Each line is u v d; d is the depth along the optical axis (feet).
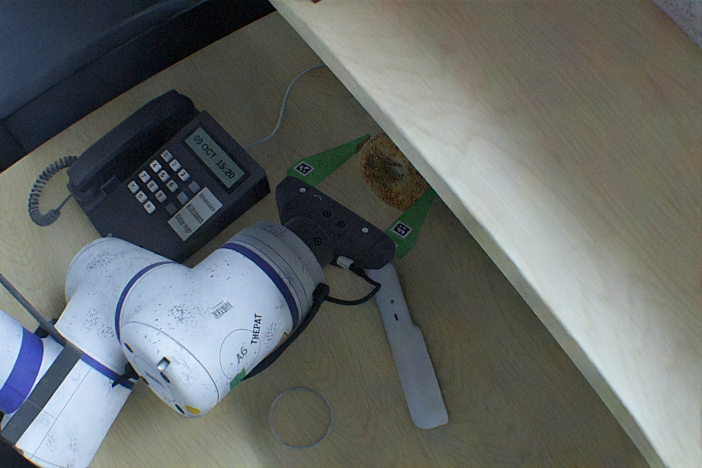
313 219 1.901
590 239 0.994
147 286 1.614
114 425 2.069
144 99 2.648
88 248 1.874
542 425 2.083
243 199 2.303
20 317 2.227
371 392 2.138
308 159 2.113
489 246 1.021
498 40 1.167
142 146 2.439
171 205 2.284
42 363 1.565
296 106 2.625
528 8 1.208
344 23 1.180
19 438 1.505
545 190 1.031
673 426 0.860
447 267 2.330
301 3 1.204
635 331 0.928
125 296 1.628
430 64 1.138
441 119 1.087
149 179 2.345
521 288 0.998
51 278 2.298
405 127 1.079
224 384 1.519
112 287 1.678
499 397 2.128
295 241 1.719
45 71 2.464
